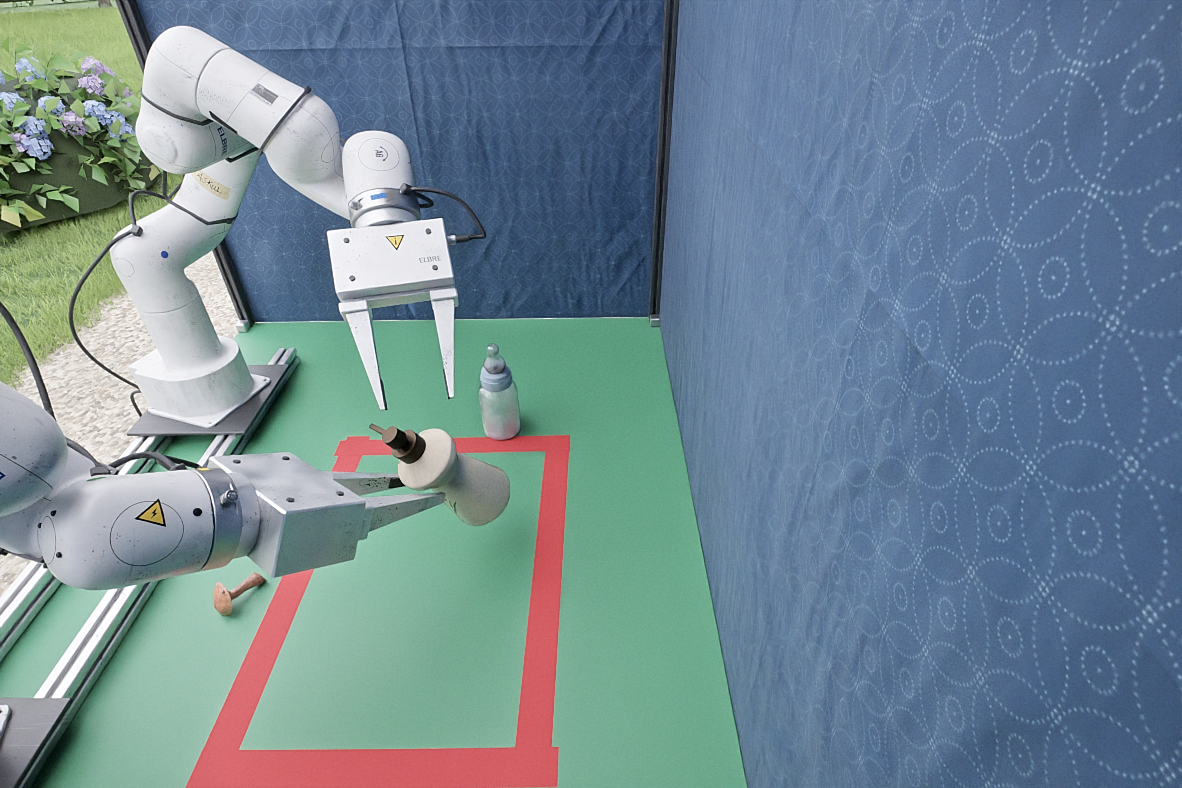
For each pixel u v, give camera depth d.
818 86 0.371
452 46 0.952
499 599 0.725
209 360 0.915
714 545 0.708
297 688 0.639
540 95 0.997
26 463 0.355
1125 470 0.161
